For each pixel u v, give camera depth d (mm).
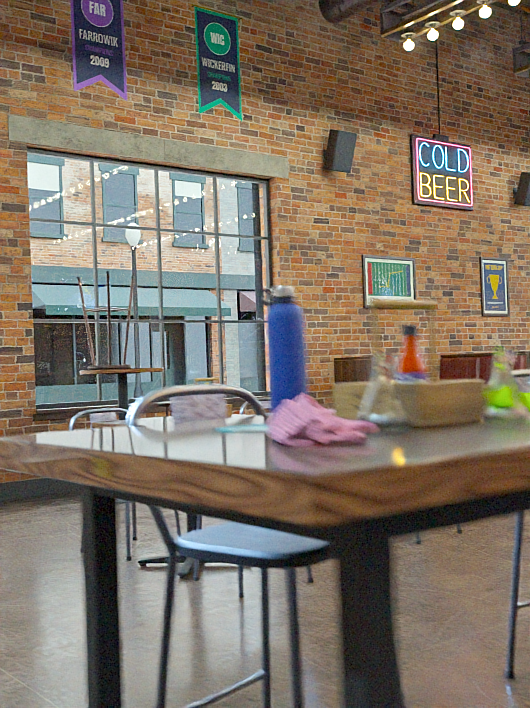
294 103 9242
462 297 10790
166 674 1966
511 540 4890
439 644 3138
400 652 3065
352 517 860
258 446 1143
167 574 1971
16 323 7303
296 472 850
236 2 8822
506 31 11497
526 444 1044
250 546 1864
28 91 7444
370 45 9962
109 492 1454
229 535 2011
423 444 1089
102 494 1474
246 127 8843
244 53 8861
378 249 9930
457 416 1428
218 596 3901
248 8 8913
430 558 4507
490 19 11302
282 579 4169
